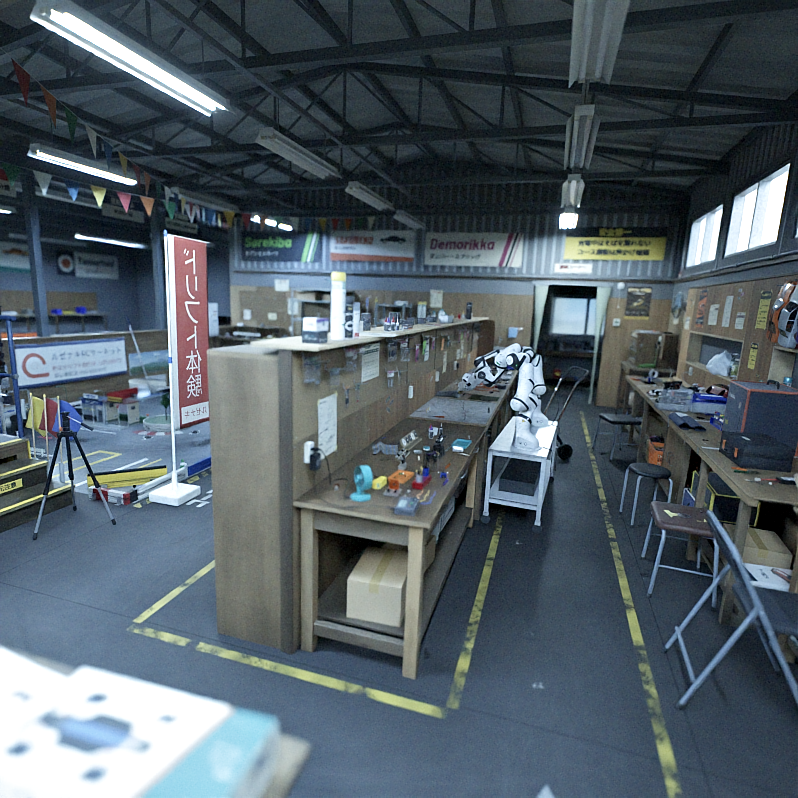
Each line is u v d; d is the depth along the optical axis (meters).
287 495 2.200
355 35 4.820
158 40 4.563
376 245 9.229
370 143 5.142
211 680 2.176
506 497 3.785
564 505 4.243
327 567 2.661
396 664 2.315
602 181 7.997
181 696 1.011
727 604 2.678
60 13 2.312
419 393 4.228
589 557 3.375
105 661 2.264
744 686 2.261
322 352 2.354
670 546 3.578
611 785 1.768
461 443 3.214
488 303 8.862
